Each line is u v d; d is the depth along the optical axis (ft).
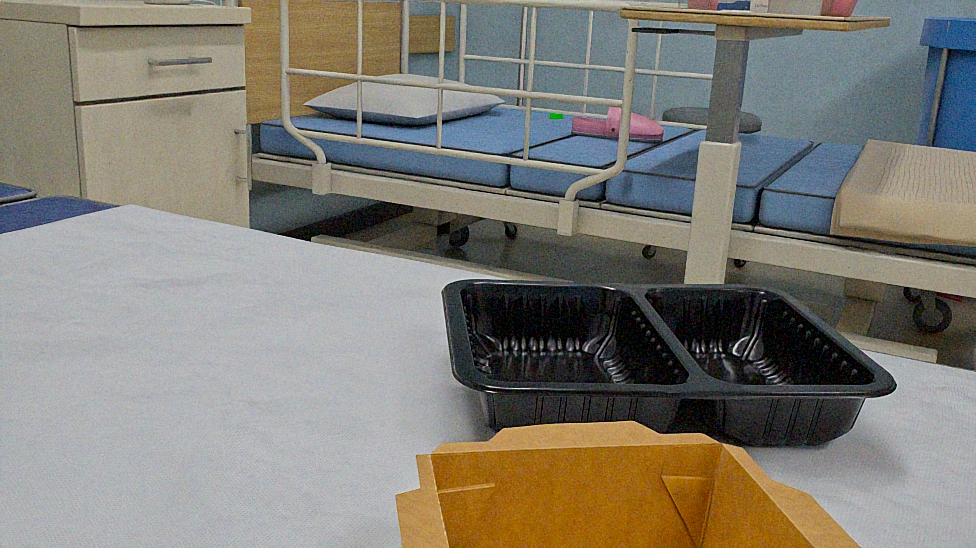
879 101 10.552
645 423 1.533
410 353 1.932
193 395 1.689
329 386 1.755
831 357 1.711
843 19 5.320
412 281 2.404
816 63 10.757
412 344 1.982
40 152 5.945
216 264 2.470
